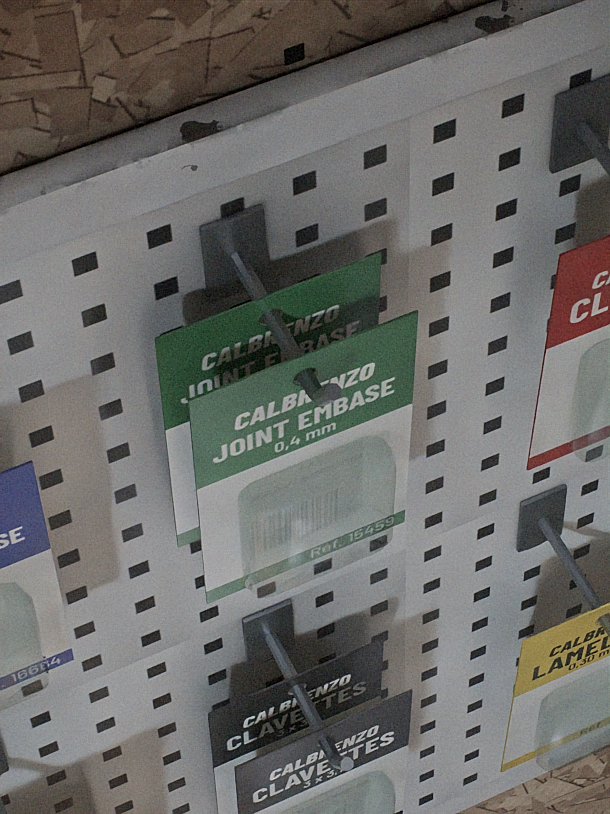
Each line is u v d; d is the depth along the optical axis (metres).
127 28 0.669
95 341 0.744
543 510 0.970
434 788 1.152
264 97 0.702
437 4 0.724
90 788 0.981
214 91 0.707
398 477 0.795
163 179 0.698
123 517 0.831
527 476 0.947
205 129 0.694
